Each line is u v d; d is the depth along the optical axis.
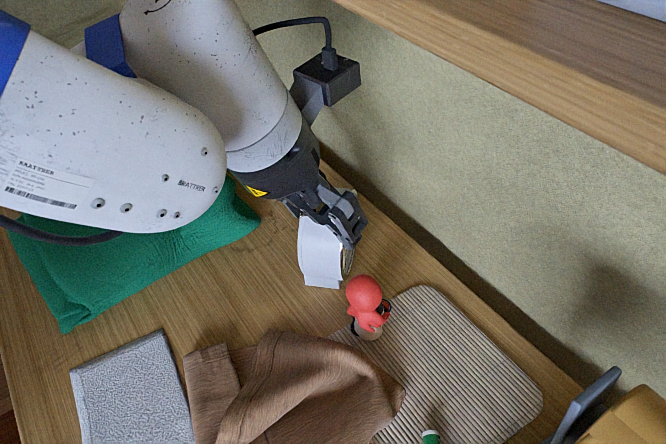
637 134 0.150
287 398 0.455
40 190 0.227
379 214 0.672
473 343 0.524
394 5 0.215
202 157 0.281
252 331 0.555
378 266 0.609
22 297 0.608
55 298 0.571
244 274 0.613
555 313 0.525
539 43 0.174
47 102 0.215
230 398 0.487
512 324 0.595
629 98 0.148
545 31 0.180
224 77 0.329
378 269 0.606
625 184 0.394
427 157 0.595
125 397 0.506
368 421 0.433
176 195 0.277
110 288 0.566
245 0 0.829
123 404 0.501
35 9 0.742
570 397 0.482
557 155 0.437
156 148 0.256
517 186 0.493
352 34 0.617
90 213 0.250
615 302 0.453
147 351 0.543
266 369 0.505
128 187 0.254
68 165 0.228
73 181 0.233
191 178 0.279
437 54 0.206
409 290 0.577
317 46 0.699
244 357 0.528
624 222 0.410
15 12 0.731
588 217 0.438
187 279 0.612
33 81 0.212
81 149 0.228
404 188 0.667
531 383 0.490
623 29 0.177
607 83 0.154
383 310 0.514
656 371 0.447
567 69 0.161
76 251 0.609
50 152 0.221
